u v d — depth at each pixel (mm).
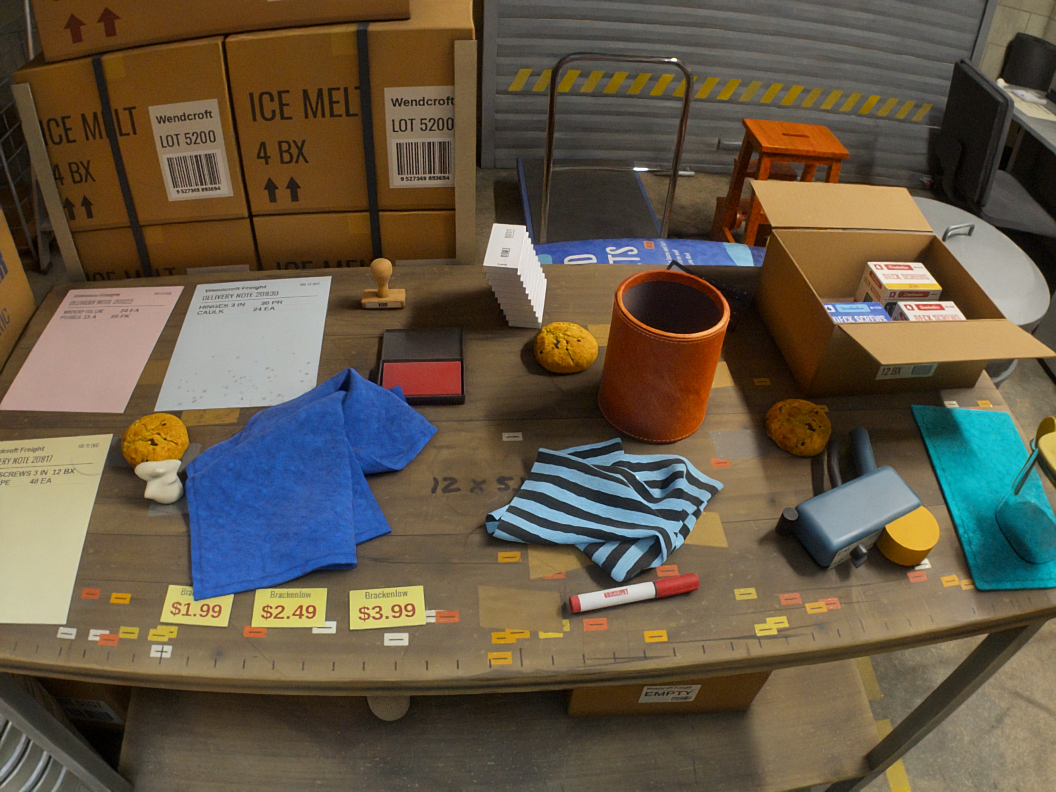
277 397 945
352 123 1024
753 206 2299
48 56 885
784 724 1312
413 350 1019
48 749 917
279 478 824
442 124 1041
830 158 2212
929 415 972
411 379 962
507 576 775
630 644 723
